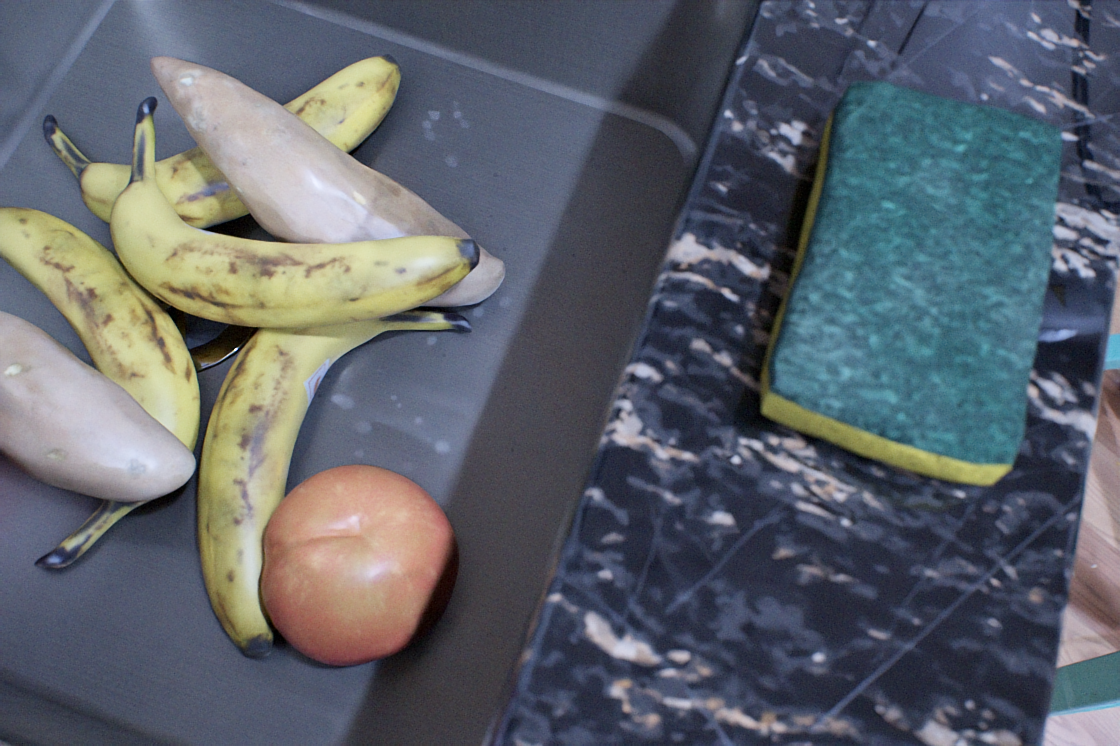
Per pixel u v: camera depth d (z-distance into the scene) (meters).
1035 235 0.298
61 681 0.467
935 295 0.287
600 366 0.539
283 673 0.473
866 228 0.294
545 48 0.582
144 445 0.441
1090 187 0.337
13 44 0.552
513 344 0.542
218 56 0.602
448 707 0.471
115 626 0.477
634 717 0.267
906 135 0.306
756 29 0.355
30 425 0.435
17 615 0.477
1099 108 0.349
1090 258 0.327
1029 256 0.295
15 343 0.453
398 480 0.447
